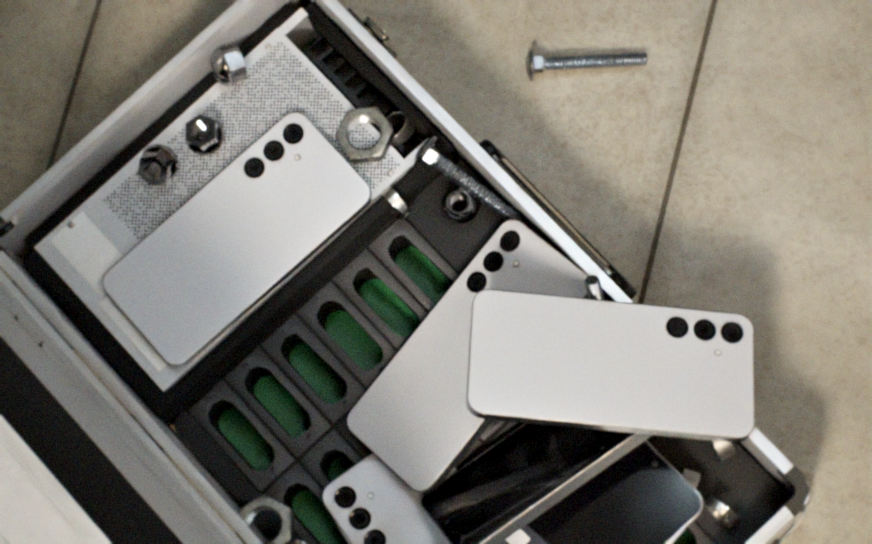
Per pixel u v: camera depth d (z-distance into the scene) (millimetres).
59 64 1473
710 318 1278
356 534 1326
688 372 1262
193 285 1352
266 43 1390
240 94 1385
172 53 1465
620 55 1415
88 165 1375
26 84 1472
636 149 1410
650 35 1426
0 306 1325
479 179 1376
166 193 1376
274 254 1350
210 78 1392
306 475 1347
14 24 1483
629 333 1268
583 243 1322
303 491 1374
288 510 1301
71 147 1458
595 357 1259
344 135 1357
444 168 1349
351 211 1350
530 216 1315
